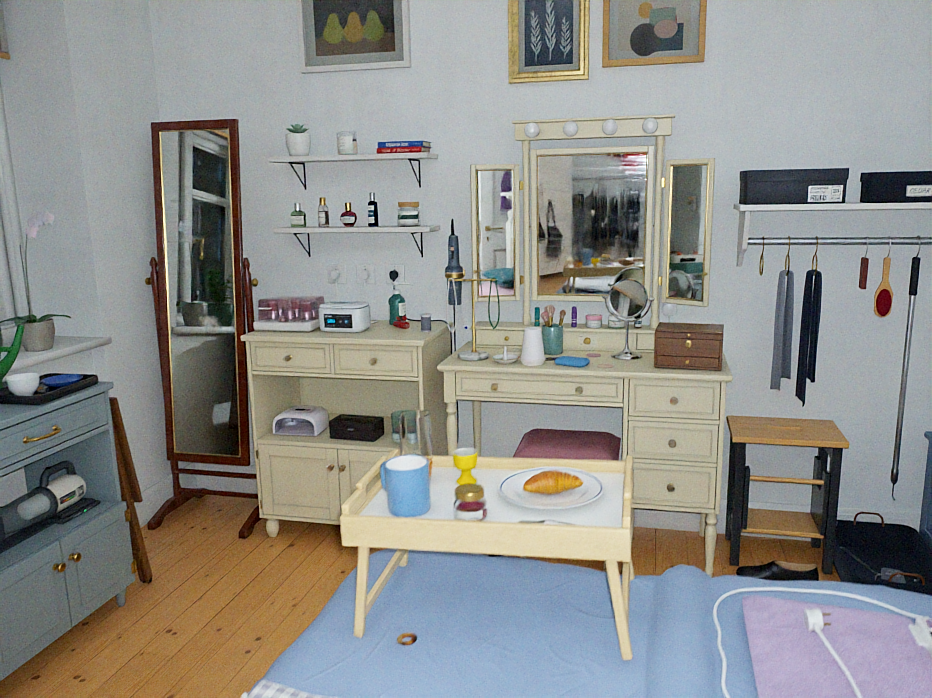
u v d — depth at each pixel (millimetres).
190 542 3094
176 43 3217
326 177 3183
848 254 2780
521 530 1280
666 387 2573
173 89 3262
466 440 3278
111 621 2529
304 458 3002
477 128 2997
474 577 1615
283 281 3326
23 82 2859
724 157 2810
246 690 2164
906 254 2735
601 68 2846
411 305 3211
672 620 1405
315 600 2635
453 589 1570
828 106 2697
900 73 2625
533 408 3179
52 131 2873
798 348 2886
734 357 2948
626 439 2639
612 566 1276
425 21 2960
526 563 1703
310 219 3238
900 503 2915
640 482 2661
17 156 2931
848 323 2827
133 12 3120
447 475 1578
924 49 2594
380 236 3181
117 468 2546
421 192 3102
